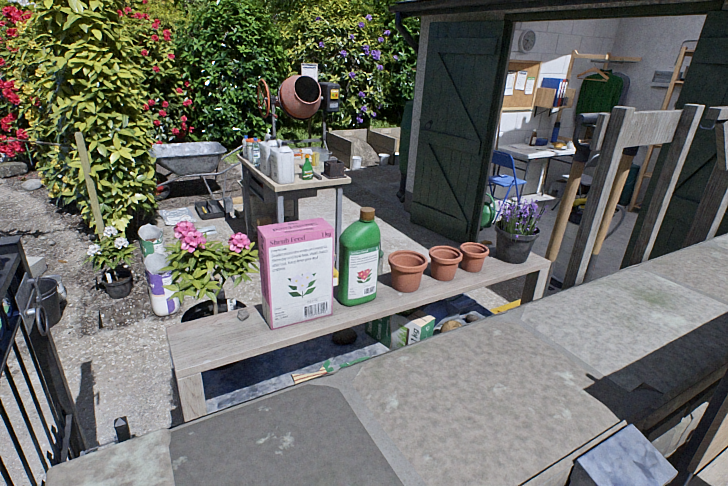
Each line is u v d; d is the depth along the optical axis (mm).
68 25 2816
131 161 3383
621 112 1098
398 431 765
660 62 5111
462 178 3970
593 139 1156
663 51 5064
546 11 3007
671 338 1051
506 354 968
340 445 723
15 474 1793
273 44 6815
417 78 4388
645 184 5497
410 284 1081
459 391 854
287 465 684
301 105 5884
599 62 5162
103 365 2416
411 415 791
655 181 2543
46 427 1299
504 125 5117
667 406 881
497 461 709
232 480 657
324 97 6301
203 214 4428
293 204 4115
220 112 6599
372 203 5212
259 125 6957
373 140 7403
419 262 1118
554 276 3533
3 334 1102
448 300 1620
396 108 9220
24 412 1144
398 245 4106
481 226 4541
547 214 5127
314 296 944
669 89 4732
